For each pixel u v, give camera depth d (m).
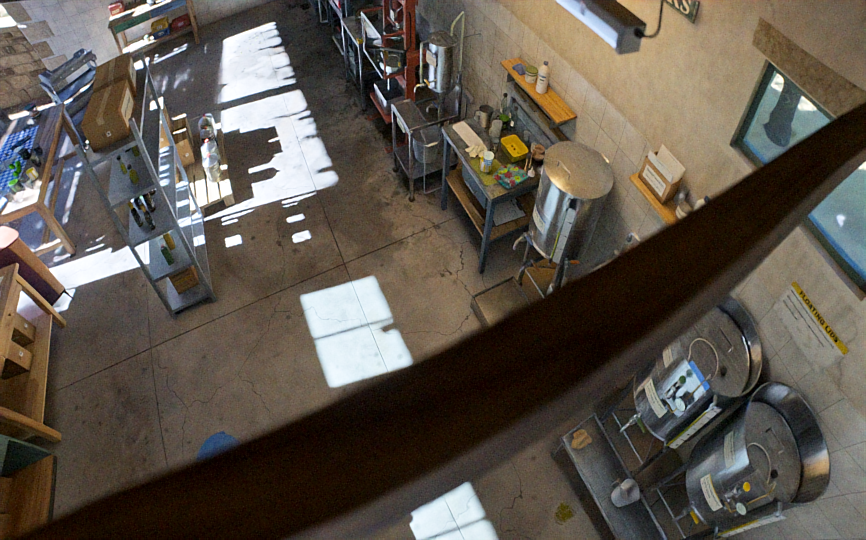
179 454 2.893
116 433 2.893
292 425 0.397
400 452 0.390
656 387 2.287
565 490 2.948
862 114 0.837
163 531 0.322
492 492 2.941
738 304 2.193
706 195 2.278
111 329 3.418
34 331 3.063
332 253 4.035
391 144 4.890
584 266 3.665
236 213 4.258
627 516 2.527
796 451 1.861
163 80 5.704
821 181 0.658
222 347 3.443
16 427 2.576
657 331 0.486
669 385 2.143
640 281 0.507
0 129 3.976
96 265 3.800
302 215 4.273
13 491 2.462
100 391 3.070
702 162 2.238
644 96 2.498
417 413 0.412
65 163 4.687
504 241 4.196
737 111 1.898
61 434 2.808
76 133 4.677
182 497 0.343
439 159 4.409
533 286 3.929
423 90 5.493
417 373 0.435
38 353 2.966
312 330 3.592
